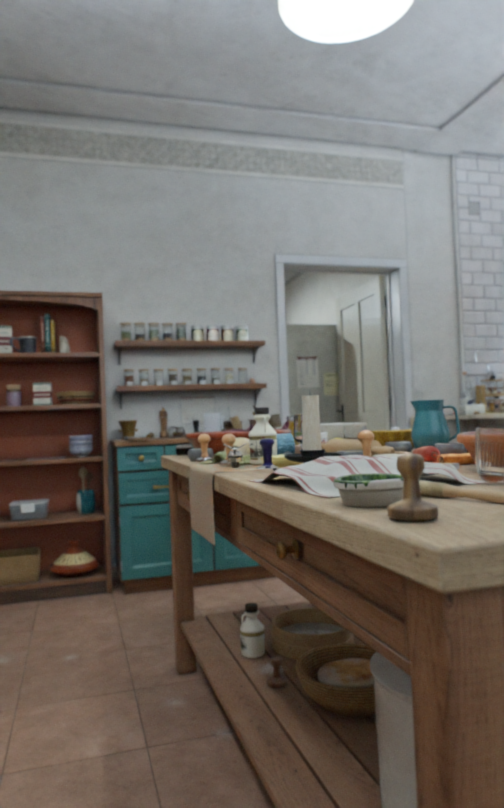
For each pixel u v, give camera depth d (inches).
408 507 27.56
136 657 96.73
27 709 80.24
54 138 146.39
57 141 146.56
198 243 155.61
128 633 108.04
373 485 31.85
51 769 65.91
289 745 54.67
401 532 25.33
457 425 71.45
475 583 22.42
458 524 26.64
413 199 175.54
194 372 154.07
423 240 175.98
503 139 172.00
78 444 136.61
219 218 157.44
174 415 152.23
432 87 143.13
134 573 131.26
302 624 83.50
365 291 188.63
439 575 22.16
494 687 24.04
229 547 137.65
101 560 145.57
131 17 114.50
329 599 36.40
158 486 132.08
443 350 176.50
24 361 139.98
